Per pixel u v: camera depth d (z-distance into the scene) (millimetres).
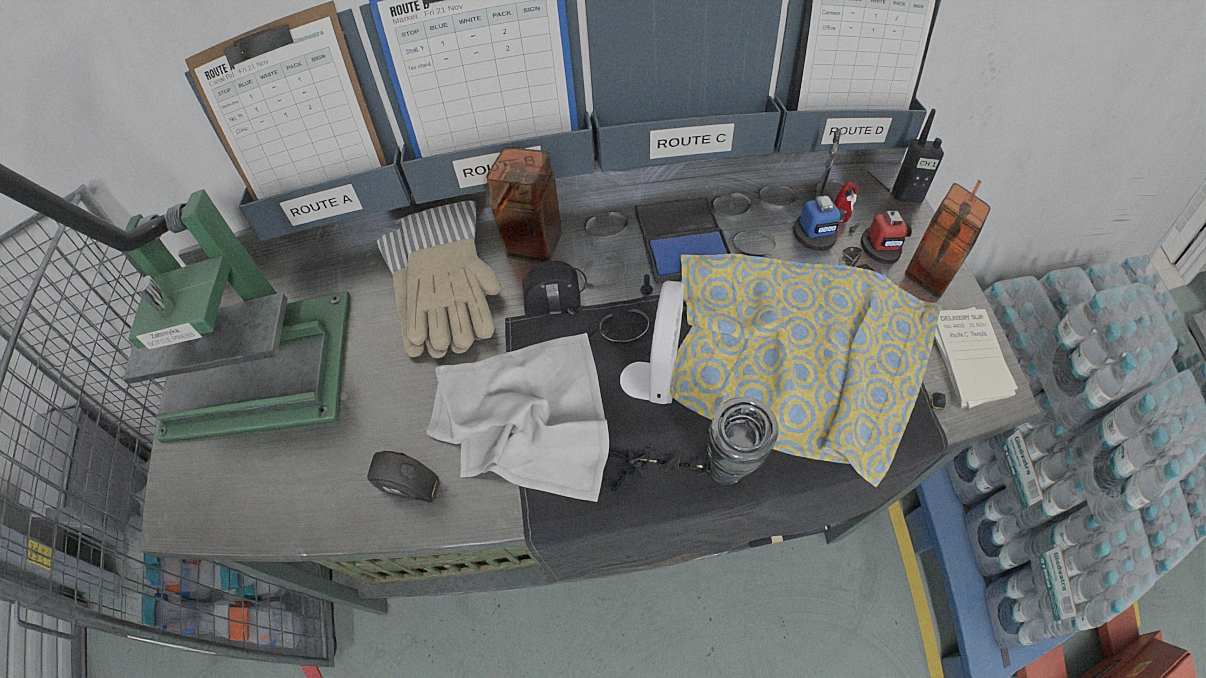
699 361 686
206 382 673
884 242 732
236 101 593
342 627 1271
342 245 835
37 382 987
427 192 762
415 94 658
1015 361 656
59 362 947
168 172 659
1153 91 722
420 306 717
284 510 602
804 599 1272
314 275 805
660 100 746
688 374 677
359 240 838
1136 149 889
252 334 587
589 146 744
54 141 520
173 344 587
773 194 842
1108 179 985
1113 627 965
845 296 725
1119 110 783
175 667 1145
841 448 587
